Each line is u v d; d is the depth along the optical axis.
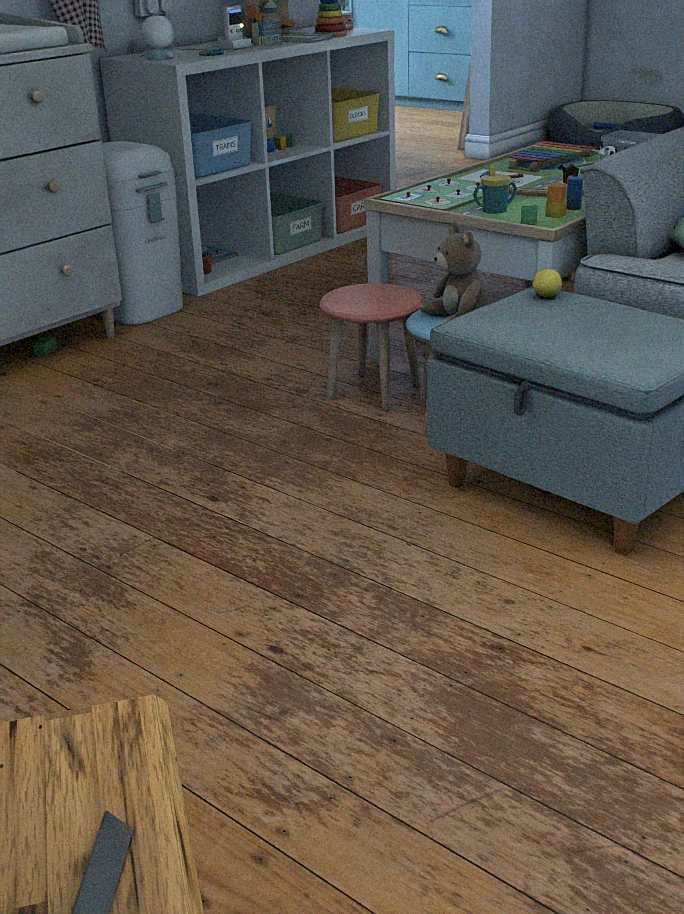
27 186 3.081
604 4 5.961
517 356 2.210
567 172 3.123
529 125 5.881
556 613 2.064
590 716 1.801
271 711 1.841
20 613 2.127
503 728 1.783
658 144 2.798
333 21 4.046
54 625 2.087
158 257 3.559
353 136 4.268
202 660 1.973
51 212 3.163
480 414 2.335
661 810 1.611
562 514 2.394
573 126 5.723
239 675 1.931
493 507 2.432
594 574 2.178
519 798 1.643
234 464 2.666
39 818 0.963
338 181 4.617
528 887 1.494
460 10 6.723
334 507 2.458
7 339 3.187
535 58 5.768
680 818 1.596
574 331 2.301
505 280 3.880
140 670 1.953
